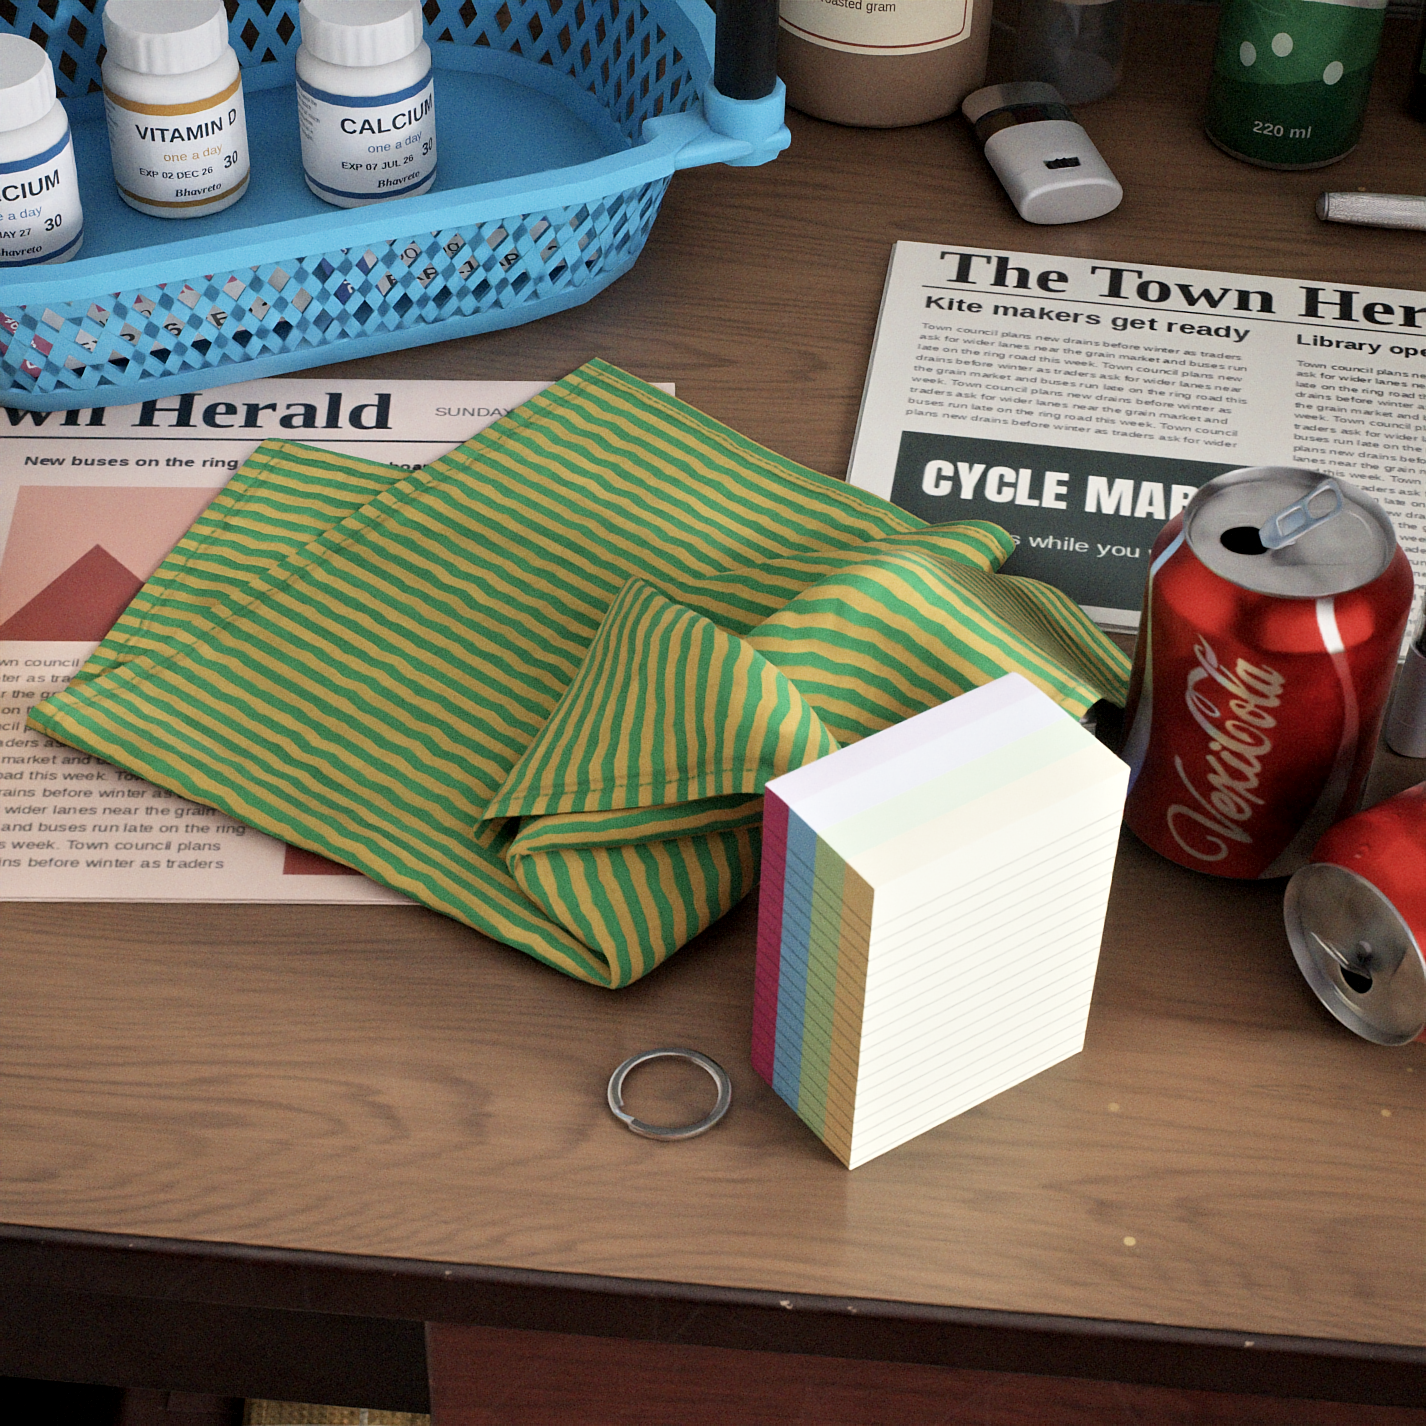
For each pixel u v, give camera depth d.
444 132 1.123
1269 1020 0.834
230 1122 0.803
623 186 0.993
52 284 0.940
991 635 0.826
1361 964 0.812
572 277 1.038
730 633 0.929
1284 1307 0.767
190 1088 0.810
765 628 0.834
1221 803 0.841
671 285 1.066
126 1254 0.777
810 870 0.743
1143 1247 0.780
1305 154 1.115
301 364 1.021
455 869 0.858
